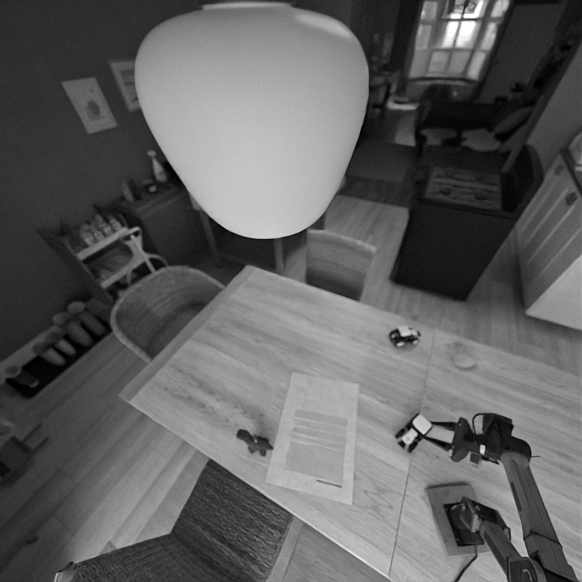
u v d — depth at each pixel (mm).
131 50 2021
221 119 227
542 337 2131
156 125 261
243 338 1305
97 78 1893
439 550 767
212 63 209
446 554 754
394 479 889
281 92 219
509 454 636
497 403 1056
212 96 218
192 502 1076
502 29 6659
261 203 300
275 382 1140
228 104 220
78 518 1405
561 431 980
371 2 4526
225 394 1108
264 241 3171
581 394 1074
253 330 1338
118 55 1959
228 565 952
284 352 1244
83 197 2051
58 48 1671
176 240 2467
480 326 2221
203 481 1129
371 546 777
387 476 895
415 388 1107
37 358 2093
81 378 1973
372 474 900
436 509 823
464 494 847
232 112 223
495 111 5033
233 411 1058
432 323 2255
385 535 793
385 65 7301
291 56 213
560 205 2260
